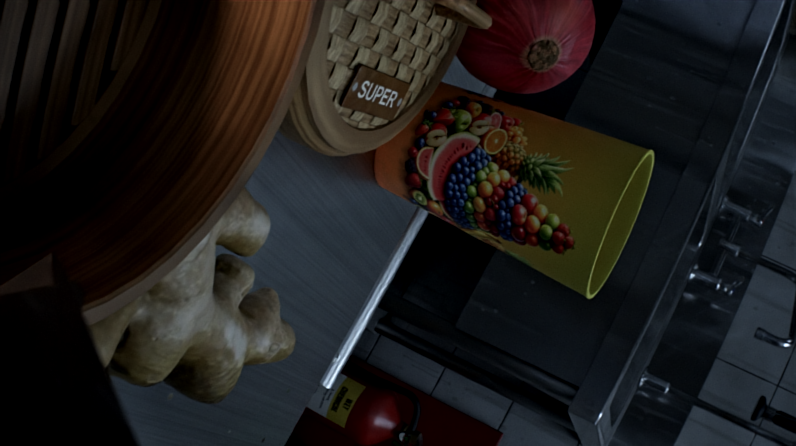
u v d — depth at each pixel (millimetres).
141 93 258
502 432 2261
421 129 450
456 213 453
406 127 454
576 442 2207
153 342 296
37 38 222
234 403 440
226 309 337
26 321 64
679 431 2129
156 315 294
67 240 227
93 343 76
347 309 519
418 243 2389
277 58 244
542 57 436
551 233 422
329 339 513
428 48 392
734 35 1732
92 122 255
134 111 256
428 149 448
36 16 218
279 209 402
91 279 215
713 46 1736
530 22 430
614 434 2167
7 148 229
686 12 1774
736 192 2288
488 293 1684
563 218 417
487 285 1690
